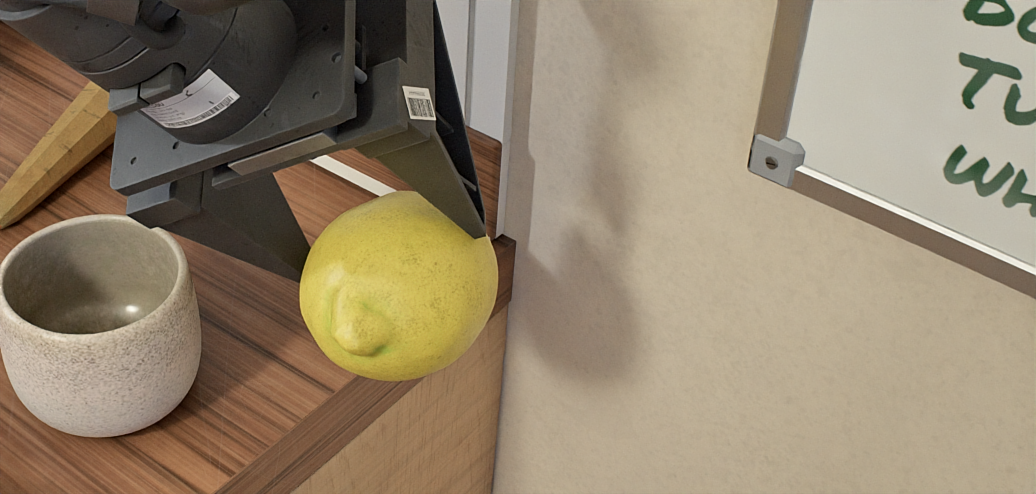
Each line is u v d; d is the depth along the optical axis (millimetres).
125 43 441
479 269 531
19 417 603
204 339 637
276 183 575
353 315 510
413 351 518
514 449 762
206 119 474
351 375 614
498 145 646
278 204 572
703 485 668
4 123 784
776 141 529
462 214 521
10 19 434
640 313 645
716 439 647
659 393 660
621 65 584
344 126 474
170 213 529
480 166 657
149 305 629
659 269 623
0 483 573
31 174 713
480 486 776
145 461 579
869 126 499
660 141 588
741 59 539
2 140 771
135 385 562
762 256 577
